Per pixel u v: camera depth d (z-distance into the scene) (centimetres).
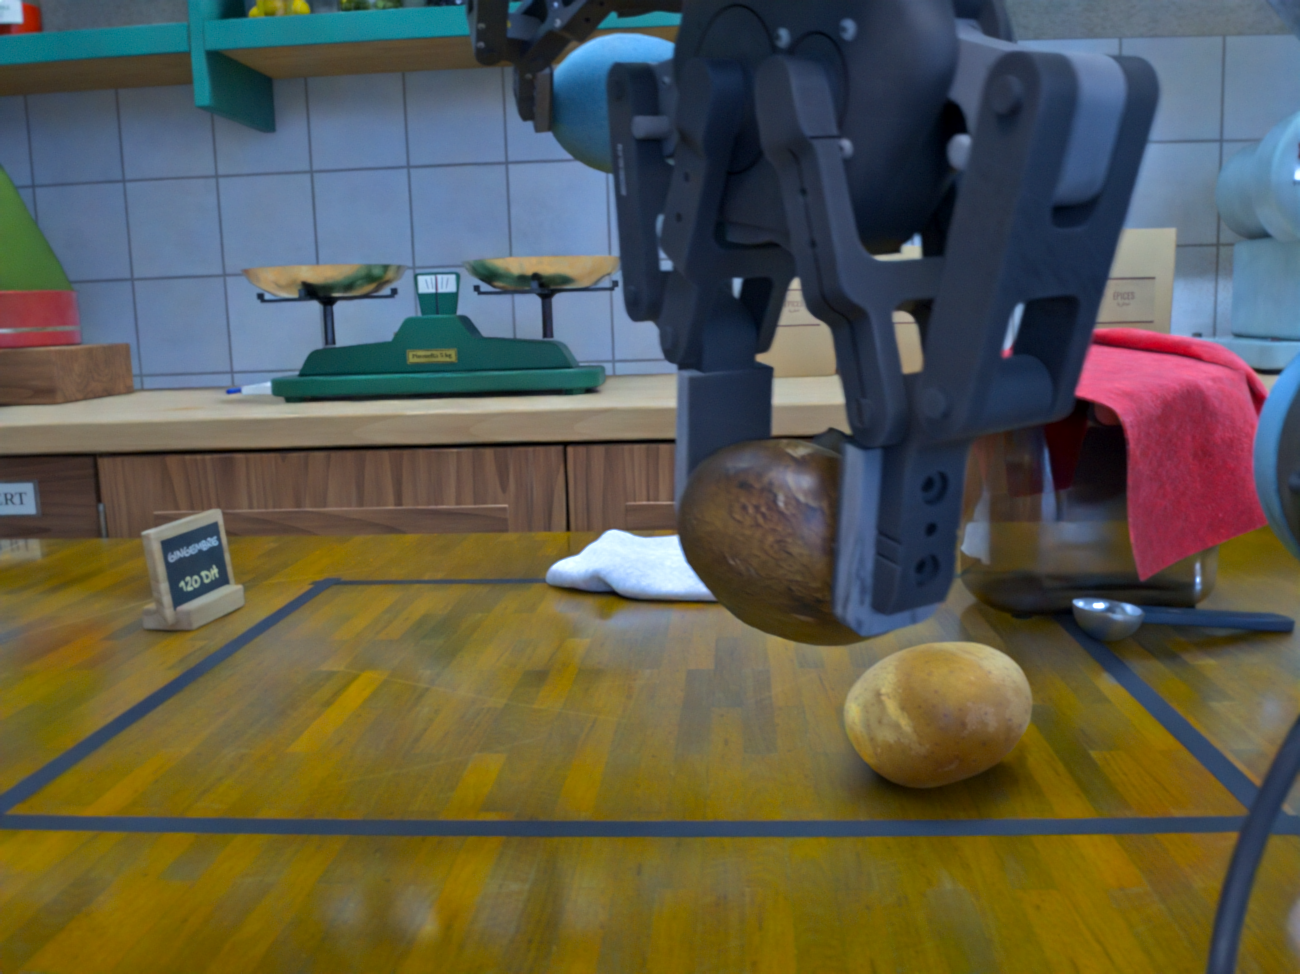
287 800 50.2
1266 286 144.9
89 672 69.4
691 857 44.0
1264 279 145.4
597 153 48.5
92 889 42.4
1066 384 18.4
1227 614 70.4
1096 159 16.4
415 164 170.7
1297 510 32.8
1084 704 59.1
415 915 40.2
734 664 67.7
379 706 62.1
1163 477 64.9
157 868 44.1
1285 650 66.7
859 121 18.9
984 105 16.3
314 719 60.4
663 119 25.6
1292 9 132.4
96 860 44.8
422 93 169.0
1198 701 58.8
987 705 46.8
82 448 121.0
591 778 51.8
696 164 22.6
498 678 66.4
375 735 57.8
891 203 19.6
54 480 123.8
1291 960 35.5
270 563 99.5
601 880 42.4
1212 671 63.5
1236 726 55.2
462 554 100.9
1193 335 157.5
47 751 56.5
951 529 20.9
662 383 150.3
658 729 57.6
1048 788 49.1
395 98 169.3
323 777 52.6
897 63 17.9
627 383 152.4
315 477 120.2
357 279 132.0
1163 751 52.6
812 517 22.0
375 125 170.1
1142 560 65.1
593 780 51.6
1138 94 16.2
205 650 73.6
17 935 39.2
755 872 42.7
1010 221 16.2
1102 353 73.8
